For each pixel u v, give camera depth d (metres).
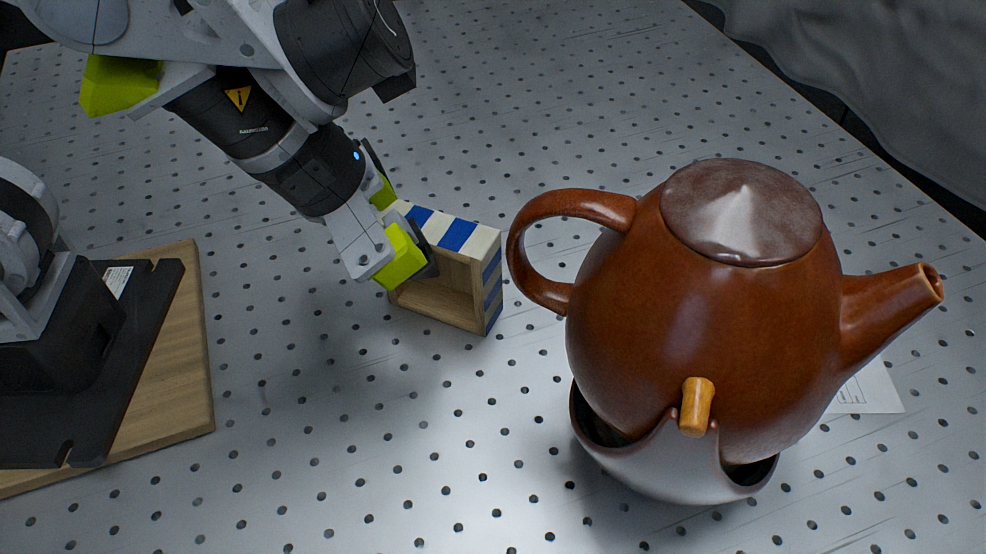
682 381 0.296
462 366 0.487
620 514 0.409
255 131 0.334
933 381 0.466
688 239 0.282
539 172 0.635
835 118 1.347
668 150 0.652
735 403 0.294
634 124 0.686
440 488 0.424
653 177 0.625
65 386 0.446
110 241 0.589
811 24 0.683
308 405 0.468
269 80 0.304
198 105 0.311
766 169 0.307
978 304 0.511
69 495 0.428
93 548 0.405
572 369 0.360
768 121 0.679
